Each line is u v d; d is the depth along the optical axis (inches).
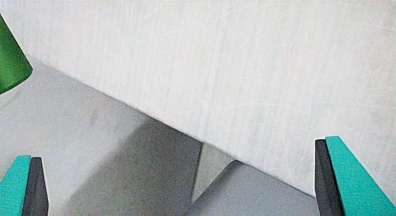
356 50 14.00
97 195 32.38
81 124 29.00
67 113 27.87
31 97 25.60
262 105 15.31
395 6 13.38
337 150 7.39
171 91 16.16
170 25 15.54
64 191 29.90
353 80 14.25
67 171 29.49
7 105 24.67
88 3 16.23
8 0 17.16
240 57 15.11
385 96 14.10
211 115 15.95
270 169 15.82
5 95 24.38
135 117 32.52
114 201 33.97
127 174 34.01
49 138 27.51
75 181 30.32
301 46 14.45
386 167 14.65
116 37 16.25
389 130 14.33
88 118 29.26
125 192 34.56
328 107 14.69
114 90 16.82
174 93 16.14
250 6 14.59
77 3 16.35
